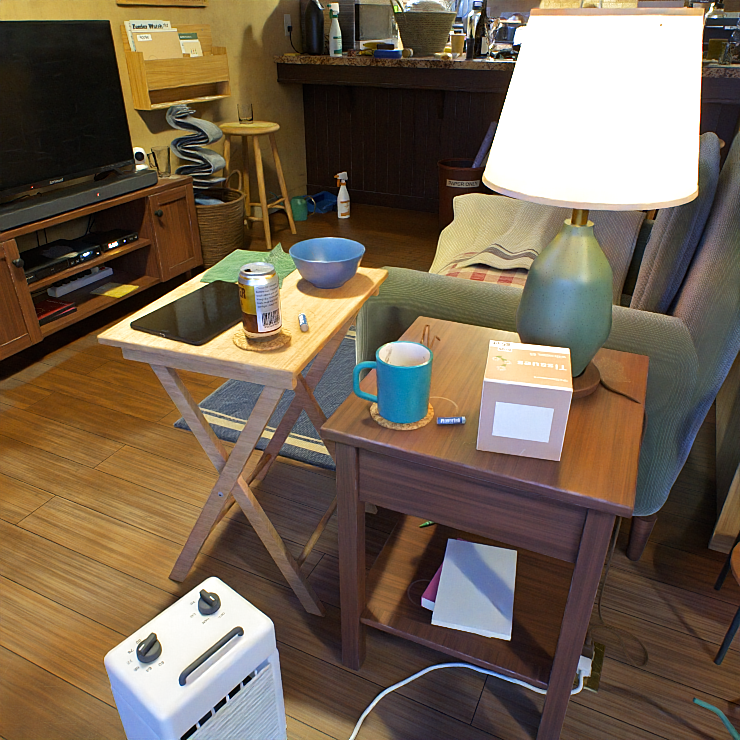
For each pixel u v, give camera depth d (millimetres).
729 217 1088
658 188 793
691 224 1220
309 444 1874
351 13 3796
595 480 843
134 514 1624
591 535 860
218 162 3051
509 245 1708
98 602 1380
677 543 1537
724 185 1303
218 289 1253
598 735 1125
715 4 3446
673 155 788
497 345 932
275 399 1075
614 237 1789
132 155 2746
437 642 1113
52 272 2321
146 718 836
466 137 3830
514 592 1210
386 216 4057
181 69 3017
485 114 3723
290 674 1229
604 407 1000
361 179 4255
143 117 2997
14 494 1691
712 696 1190
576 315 952
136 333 1099
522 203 1908
